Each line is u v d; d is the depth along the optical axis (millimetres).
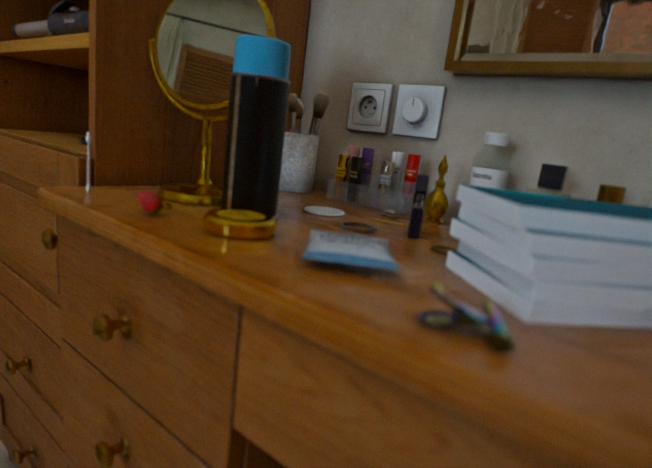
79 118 1002
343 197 747
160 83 593
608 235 309
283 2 788
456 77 685
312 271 351
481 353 243
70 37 619
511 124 643
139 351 470
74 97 983
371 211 678
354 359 266
